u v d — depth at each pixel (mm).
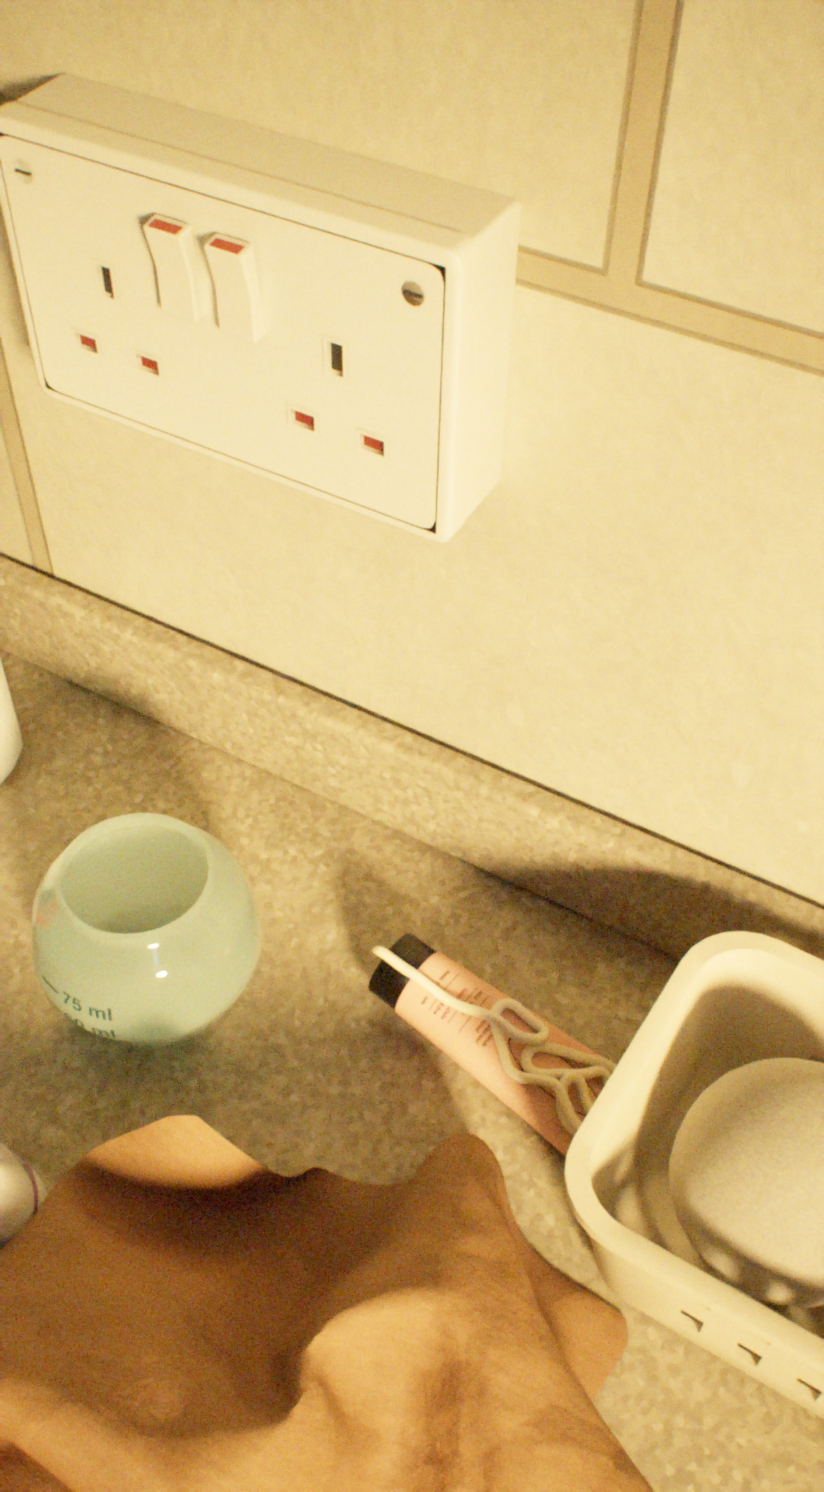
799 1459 387
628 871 474
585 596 422
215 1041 471
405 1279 360
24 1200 385
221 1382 342
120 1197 412
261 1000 482
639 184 328
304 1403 335
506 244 348
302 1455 331
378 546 454
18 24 389
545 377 377
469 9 321
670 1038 414
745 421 355
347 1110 455
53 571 559
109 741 559
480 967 491
